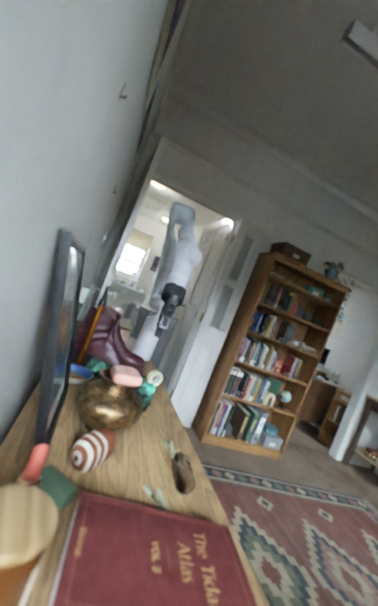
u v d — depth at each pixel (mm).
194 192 2494
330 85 1825
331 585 1451
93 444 481
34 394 661
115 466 523
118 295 6986
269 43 1710
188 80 2242
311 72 1788
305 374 2755
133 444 615
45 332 697
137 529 369
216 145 2518
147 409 815
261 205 2698
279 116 2248
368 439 3408
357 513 2263
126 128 708
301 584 1386
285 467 2590
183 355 2698
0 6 124
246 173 2622
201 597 315
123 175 1224
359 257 3074
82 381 773
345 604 1370
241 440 2592
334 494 2428
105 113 409
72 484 411
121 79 426
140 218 7178
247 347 2477
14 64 150
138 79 590
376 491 2843
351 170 2549
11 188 203
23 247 281
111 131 515
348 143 2249
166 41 811
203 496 535
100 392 589
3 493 277
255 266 2683
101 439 503
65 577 283
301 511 1993
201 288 2948
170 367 2943
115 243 2284
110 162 661
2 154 173
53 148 256
